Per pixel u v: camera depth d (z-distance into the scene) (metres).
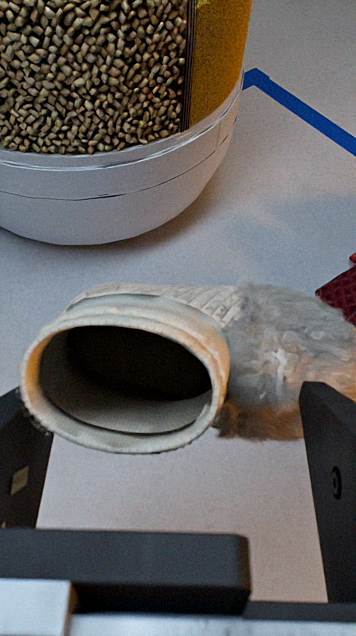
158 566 0.072
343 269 0.533
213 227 0.556
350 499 0.123
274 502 0.403
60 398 0.159
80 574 0.071
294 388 0.181
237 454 0.422
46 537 0.074
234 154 0.621
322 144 0.639
